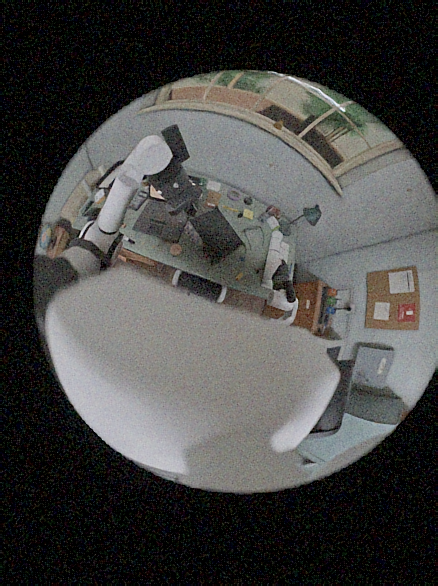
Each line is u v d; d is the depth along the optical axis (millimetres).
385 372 269
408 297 313
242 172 641
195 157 524
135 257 701
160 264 1159
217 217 575
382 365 328
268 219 832
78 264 59
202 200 661
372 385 307
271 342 69
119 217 150
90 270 94
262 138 354
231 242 591
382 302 564
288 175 573
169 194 200
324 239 1066
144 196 476
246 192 829
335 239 987
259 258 796
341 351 782
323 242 1118
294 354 68
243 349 55
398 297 416
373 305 645
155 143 63
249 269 756
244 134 342
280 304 432
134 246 474
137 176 128
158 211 524
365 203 453
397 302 417
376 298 631
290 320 420
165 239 557
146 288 50
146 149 63
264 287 791
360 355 557
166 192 190
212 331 55
